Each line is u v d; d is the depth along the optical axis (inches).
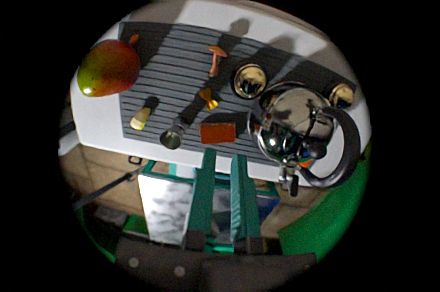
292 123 9.19
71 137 23.97
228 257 2.42
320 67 10.86
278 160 11.58
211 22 9.73
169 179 20.27
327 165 16.65
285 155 10.52
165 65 11.32
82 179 52.67
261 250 2.99
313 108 8.82
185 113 13.61
